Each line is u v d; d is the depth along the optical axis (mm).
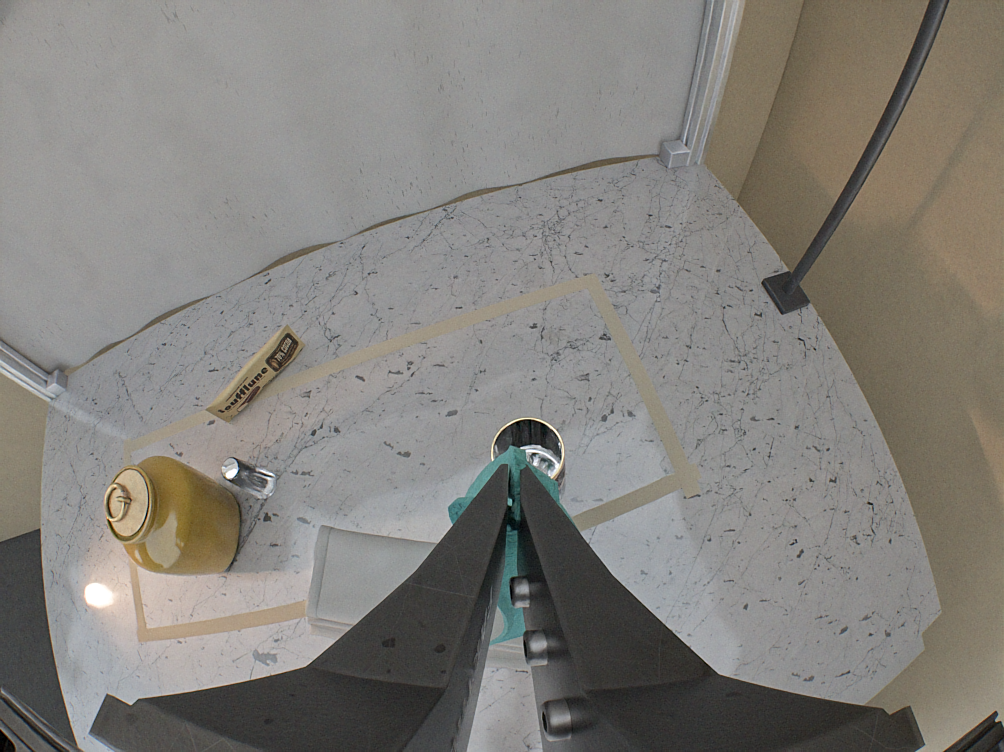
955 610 519
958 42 257
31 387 561
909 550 400
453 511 99
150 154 410
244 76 393
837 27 481
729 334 559
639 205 666
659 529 465
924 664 591
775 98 752
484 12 426
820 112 648
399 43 431
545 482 94
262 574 472
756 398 518
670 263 613
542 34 470
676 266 610
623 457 504
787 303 559
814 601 402
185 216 517
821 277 855
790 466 476
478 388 555
